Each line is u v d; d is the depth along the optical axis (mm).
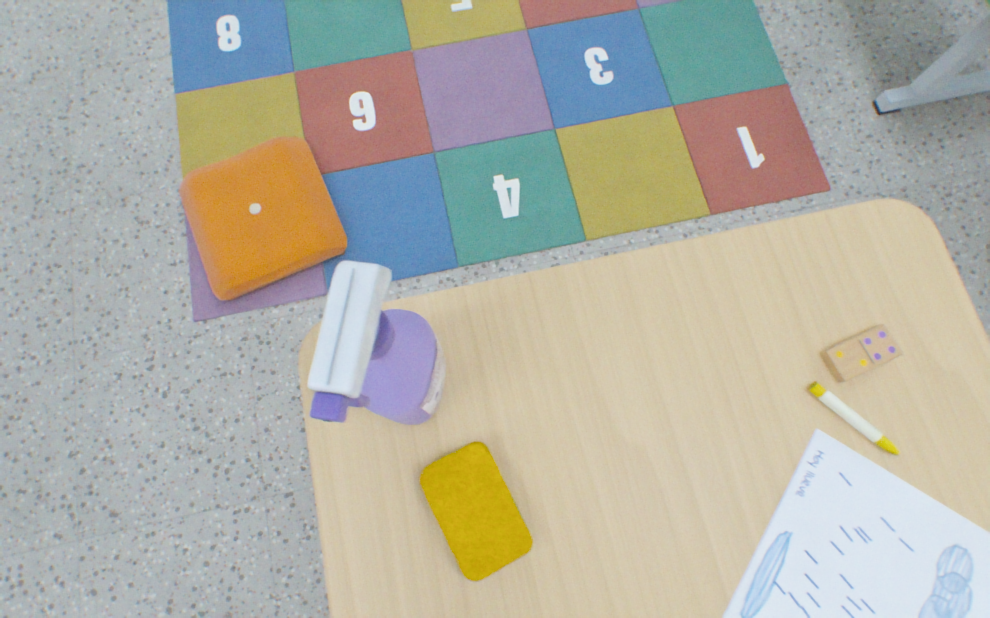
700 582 505
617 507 522
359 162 1402
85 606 1144
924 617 497
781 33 1514
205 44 1495
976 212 1374
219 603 1146
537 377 554
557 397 549
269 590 1152
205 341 1290
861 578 506
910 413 545
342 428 542
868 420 543
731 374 555
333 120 1433
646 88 1458
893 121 1442
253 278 1256
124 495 1201
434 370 453
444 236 1349
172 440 1232
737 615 498
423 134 1423
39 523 1187
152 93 1465
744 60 1481
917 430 541
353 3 1530
